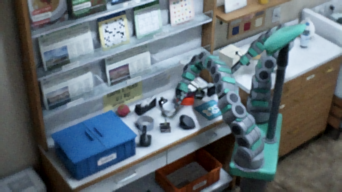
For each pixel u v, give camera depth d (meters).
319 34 4.156
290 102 3.767
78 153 2.837
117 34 3.072
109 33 3.038
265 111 3.200
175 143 3.178
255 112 3.191
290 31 2.628
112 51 3.053
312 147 4.323
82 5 2.806
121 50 3.072
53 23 2.753
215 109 3.447
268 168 2.876
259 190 3.232
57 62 2.827
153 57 3.405
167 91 3.622
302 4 4.207
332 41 4.066
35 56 2.834
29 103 2.981
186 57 3.510
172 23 3.303
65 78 2.983
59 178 2.986
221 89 2.873
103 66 3.176
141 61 3.288
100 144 2.907
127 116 3.377
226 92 2.849
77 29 2.907
